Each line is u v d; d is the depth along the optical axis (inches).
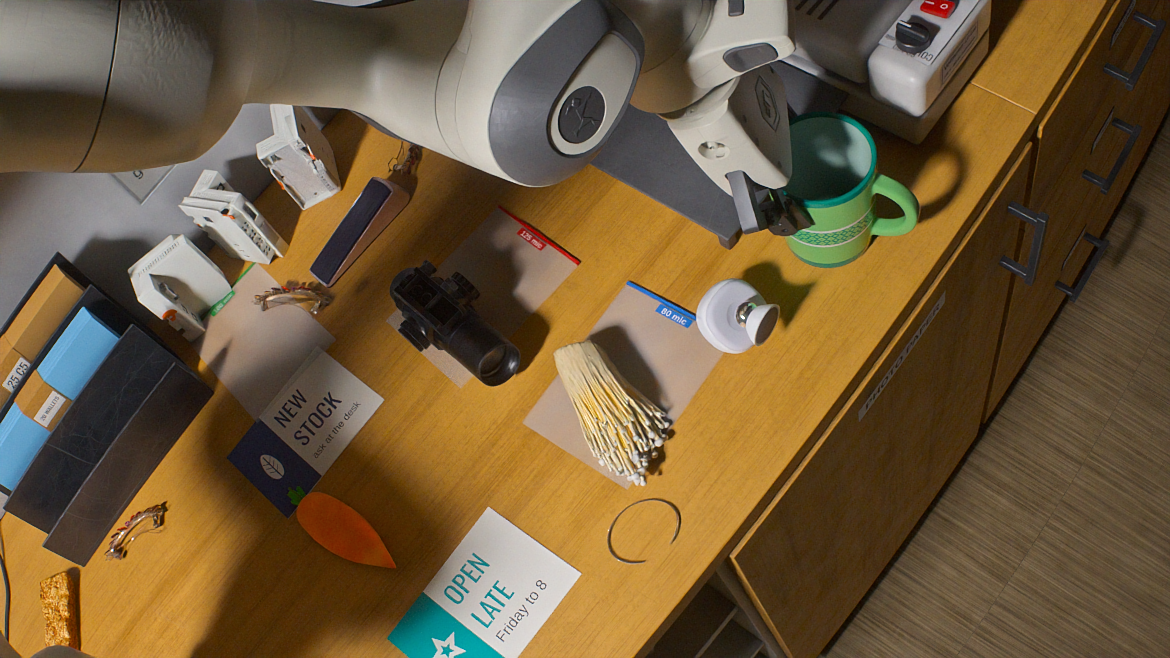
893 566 61.42
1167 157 70.42
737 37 23.01
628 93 21.56
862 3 33.12
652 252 34.78
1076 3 35.87
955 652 57.63
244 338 37.32
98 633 32.37
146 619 32.25
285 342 36.72
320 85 21.54
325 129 41.83
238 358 36.92
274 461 34.20
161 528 34.01
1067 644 55.80
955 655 57.53
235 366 36.77
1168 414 61.10
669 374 32.36
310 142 37.82
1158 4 45.76
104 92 13.41
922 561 61.09
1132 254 67.44
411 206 38.43
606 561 29.78
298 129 36.82
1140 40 45.10
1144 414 61.63
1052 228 46.59
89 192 33.88
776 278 33.14
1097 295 66.70
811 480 32.54
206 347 37.60
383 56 22.45
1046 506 60.62
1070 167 43.21
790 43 22.97
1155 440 60.54
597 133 21.41
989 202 33.90
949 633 58.33
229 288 38.35
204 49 14.52
